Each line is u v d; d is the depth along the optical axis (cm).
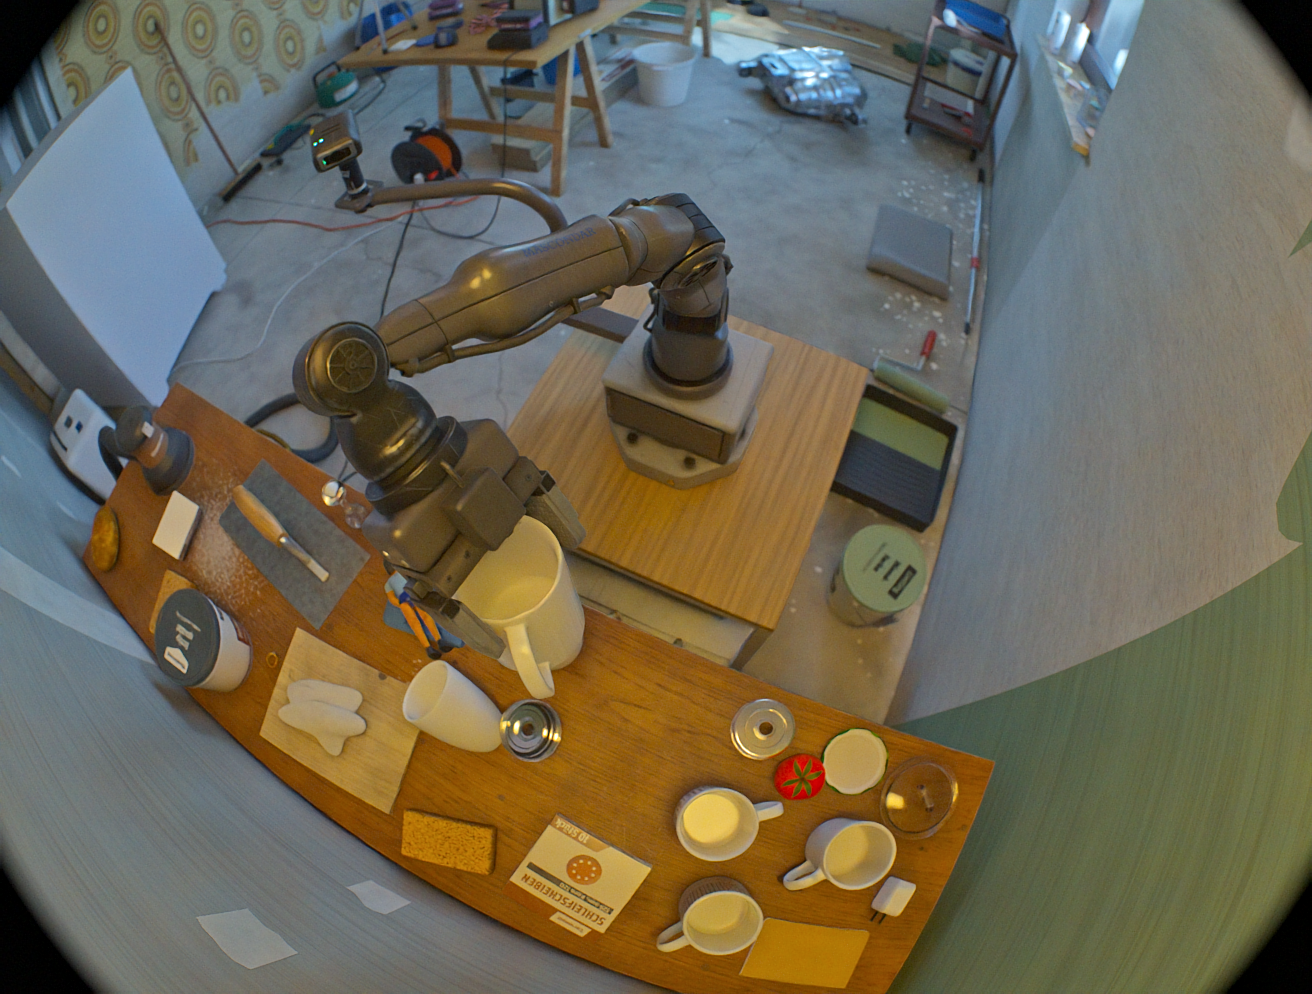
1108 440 77.5
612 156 225.7
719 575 97.0
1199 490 48.4
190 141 199.8
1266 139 29.1
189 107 184.1
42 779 18.5
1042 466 103.5
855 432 170.2
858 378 113.2
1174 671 42.8
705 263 48.1
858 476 161.4
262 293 197.5
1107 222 90.9
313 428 170.9
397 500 31.7
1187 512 50.1
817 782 62.5
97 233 112.9
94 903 13.1
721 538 99.6
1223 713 31.6
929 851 61.4
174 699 60.2
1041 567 89.1
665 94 237.2
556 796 65.3
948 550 147.7
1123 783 42.6
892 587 130.6
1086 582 71.4
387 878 54.2
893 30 313.1
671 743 68.4
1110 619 61.0
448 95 193.9
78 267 108.4
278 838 45.8
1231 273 44.4
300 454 152.0
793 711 70.0
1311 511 26.3
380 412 30.6
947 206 220.6
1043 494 98.9
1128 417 72.0
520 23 129.0
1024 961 38.4
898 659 144.7
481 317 34.9
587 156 225.8
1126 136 79.9
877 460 165.2
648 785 66.2
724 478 104.0
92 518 111.3
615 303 119.7
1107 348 84.7
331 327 28.2
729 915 58.3
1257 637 30.5
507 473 36.6
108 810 24.3
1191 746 34.3
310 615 73.3
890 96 264.0
